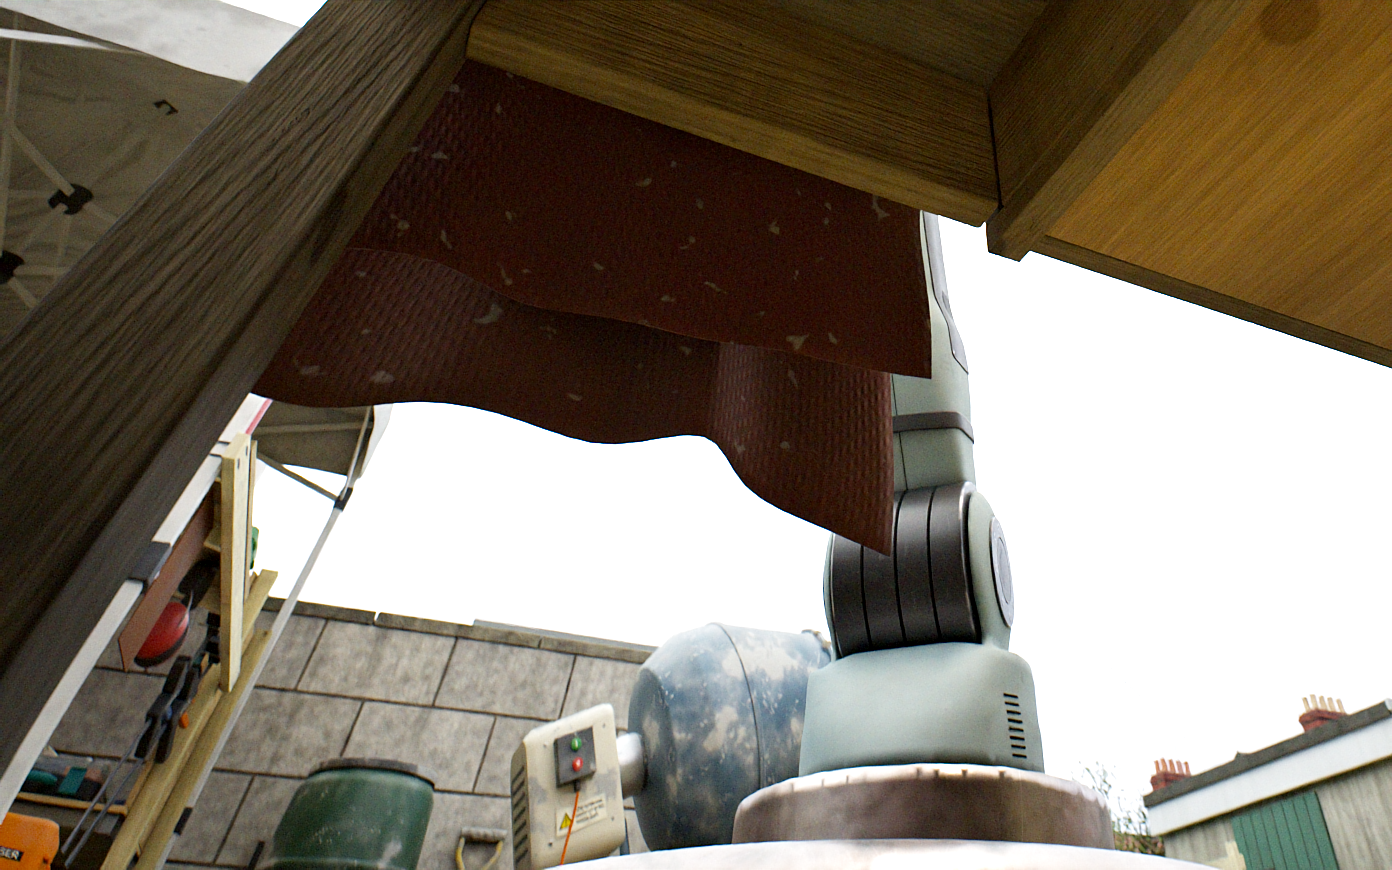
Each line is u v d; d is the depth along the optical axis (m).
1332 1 0.374
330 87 0.306
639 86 0.398
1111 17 0.413
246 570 1.937
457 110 0.393
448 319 0.351
